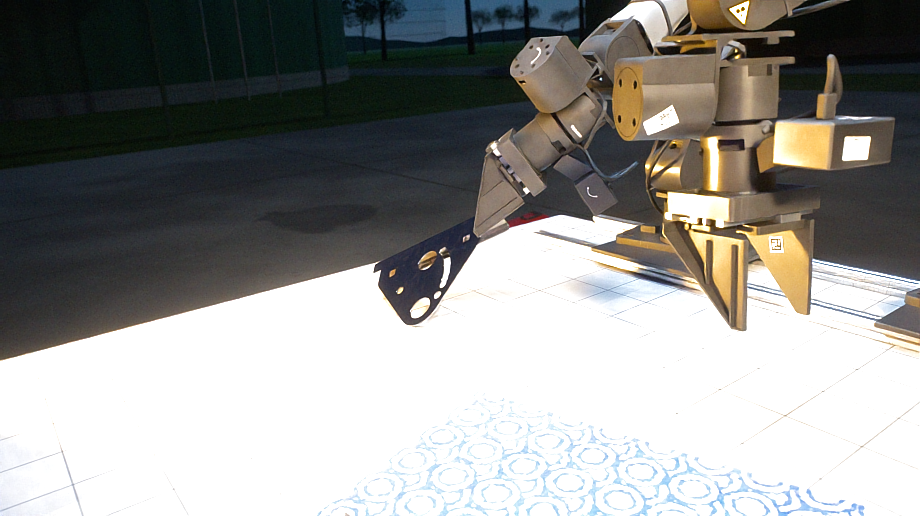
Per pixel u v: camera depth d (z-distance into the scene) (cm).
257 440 60.3
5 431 64.6
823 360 67.8
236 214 487.5
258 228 443.5
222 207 513.5
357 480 53.8
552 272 98.4
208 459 57.9
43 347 275.2
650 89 51.5
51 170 761.7
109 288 343.1
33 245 437.9
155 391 70.5
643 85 51.5
